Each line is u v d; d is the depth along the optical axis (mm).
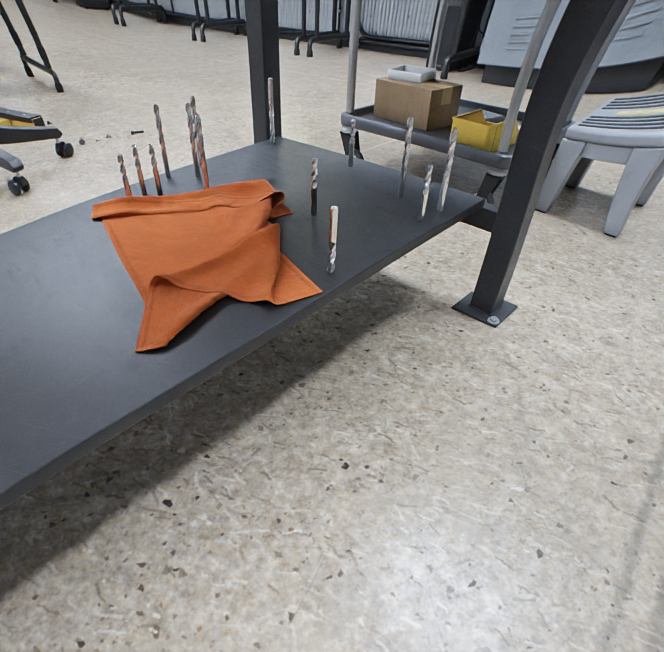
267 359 834
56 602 537
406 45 3045
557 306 943
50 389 470
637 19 2036
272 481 652
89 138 1783
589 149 1110
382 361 827
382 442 699
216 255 652
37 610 530
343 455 682
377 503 626
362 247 667
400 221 724
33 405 455
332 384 788
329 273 619
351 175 859
